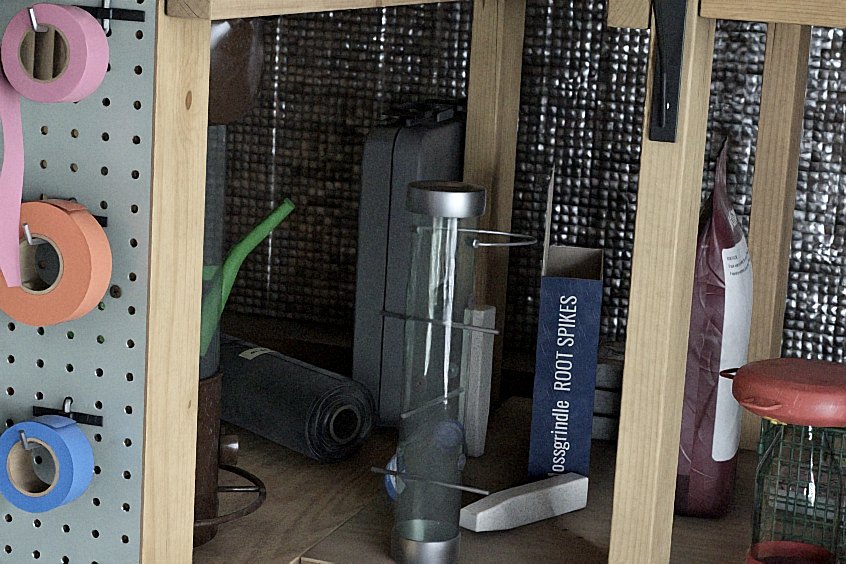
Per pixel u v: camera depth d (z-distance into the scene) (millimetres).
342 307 2614
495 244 1671
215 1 1347
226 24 1624
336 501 1903
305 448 2014
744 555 1811
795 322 2403
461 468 1719
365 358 2115
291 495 1914
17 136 1319
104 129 1375
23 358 1430
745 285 1883
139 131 1366
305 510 1869
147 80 1357
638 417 1602
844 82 2334
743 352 1893
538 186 2493
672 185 1560
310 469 2005
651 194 1567
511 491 1856
